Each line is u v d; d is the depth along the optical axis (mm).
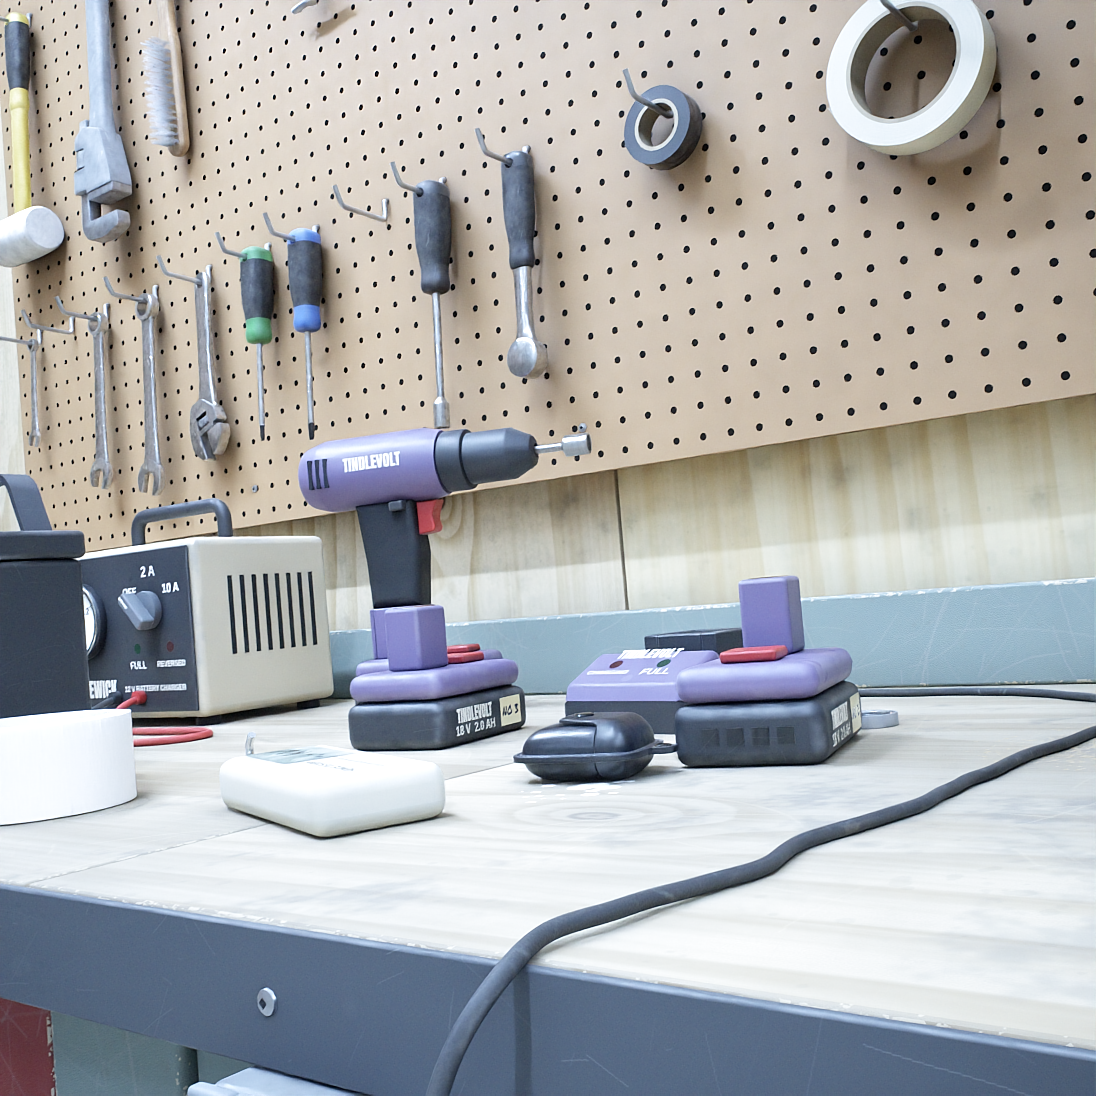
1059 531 857
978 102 833
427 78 1168
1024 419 870
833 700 595
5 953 449
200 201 1386
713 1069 265
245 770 555
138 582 1111
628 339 1034
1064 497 854
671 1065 272
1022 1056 225
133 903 406
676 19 998
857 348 909
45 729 600
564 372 1076
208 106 1373
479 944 319
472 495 1190
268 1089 346
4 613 712
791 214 939
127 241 1474
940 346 871
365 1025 332
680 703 728
